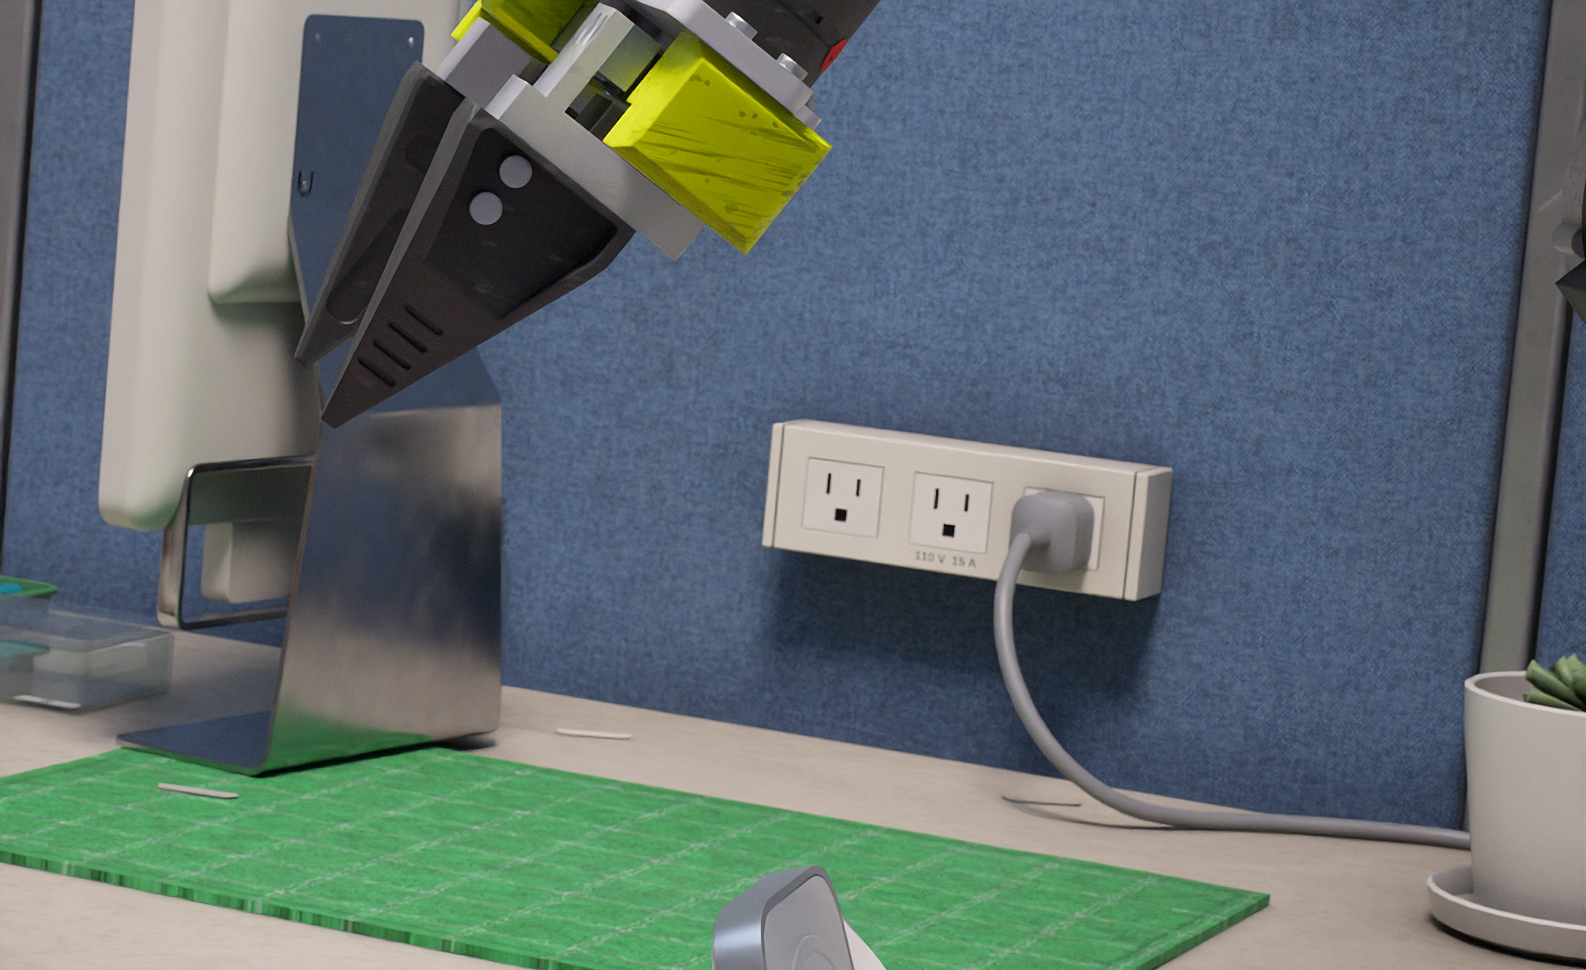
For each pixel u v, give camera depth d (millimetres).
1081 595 1707
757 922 810
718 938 811
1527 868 1435
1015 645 1721
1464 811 1652
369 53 1585
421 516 1586
